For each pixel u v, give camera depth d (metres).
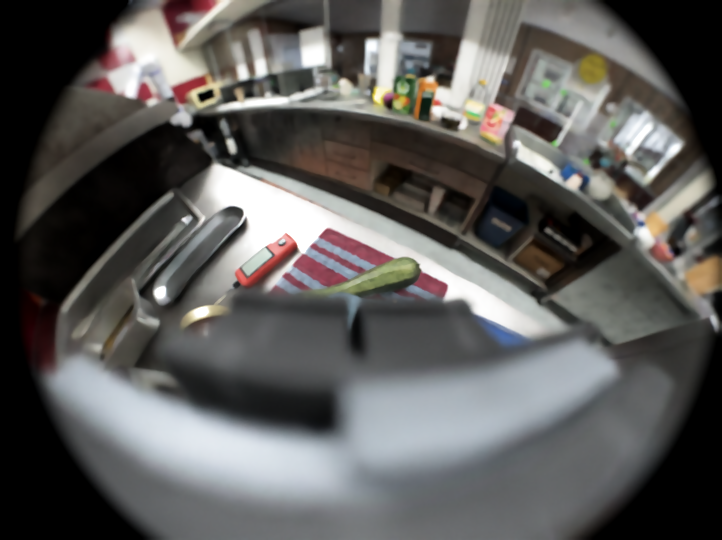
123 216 0.277
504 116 0.599
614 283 0.547
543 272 0.966
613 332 0.677
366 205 1.440
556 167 0.736
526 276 1.013
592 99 0.395
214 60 1.323
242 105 1.087
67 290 0.163
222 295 0.231
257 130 1.380
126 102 0.160
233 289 0.229
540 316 1.013
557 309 1.036
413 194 1.298
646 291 0.415
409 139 0.866
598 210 0.442
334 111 0.828
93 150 0.145
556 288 0.875
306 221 0.310
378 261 0.267
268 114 1.161
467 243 1.133
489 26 0.432
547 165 0.675
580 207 0.494
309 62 1.044
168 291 0.224
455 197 1.209
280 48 1.946
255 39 0.938
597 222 0.470
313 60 1.019
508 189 1.130
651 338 0.067
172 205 0.350
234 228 0.280
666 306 0.340
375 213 1.444
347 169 1.271
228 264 0.260
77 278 0.188
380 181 1.333
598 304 0.680
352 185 1.396
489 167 0.740
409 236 1.332
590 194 0.633
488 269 1.209
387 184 1.330
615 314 0.616
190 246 0.267
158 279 0.221
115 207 0.248
